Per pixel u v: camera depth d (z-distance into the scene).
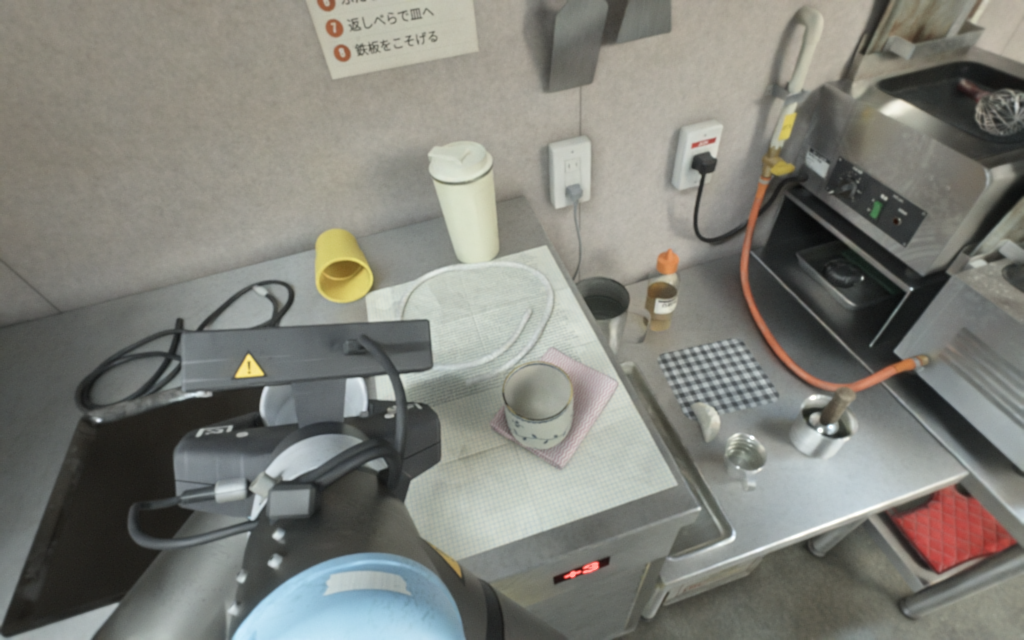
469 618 0.153
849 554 1.156
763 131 0.954
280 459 0.223
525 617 0.177
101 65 0.595
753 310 1.046
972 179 0.715
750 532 0.763
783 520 0.770
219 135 0.686
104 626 0.265
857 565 1.139
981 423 0.800
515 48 0.717
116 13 0.565
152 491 0.561
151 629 0.256
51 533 0.534
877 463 0.816
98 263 0.764
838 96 0.890
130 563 0.508
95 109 0.624
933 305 0.824
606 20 0.725
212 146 0.693
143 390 0.663
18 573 0.516
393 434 0.284
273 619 0.117
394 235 0.853
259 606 0.123
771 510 0.782
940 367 0.842
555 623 0.761
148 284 0.812
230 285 0.804
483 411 0.594
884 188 0.851
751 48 0.824
